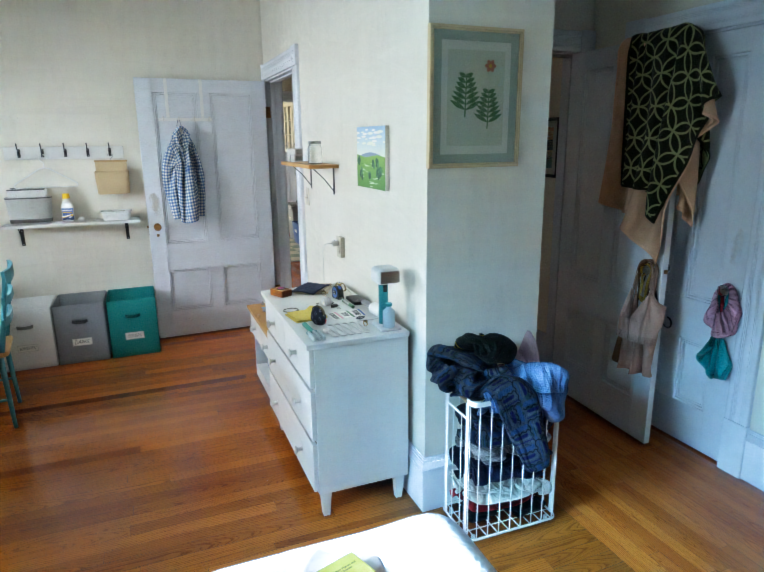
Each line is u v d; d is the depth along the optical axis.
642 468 2.863
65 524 2.483
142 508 2.587
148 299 4.389
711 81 2.513
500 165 2.301
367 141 2.703
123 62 4.357
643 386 3.031
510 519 2.454
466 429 2.250
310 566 1.341
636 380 3.075
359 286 3.069
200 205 4.649
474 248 2.365
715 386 2.864
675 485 2.721
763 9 2.450
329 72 3.178
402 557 1.384
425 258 2.300
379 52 2.519
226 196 4.767
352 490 2.705
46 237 4.415
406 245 2.457
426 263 2.297
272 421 3.376
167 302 4.742
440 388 2.243
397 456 2.575
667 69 2.655
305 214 3.957
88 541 2.376
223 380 3.959
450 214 2.288
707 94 2.505
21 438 3.208
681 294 2.996
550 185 3.867
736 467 2.769
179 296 4.783
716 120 2.609
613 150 3.002
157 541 2.373
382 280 2.390
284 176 4.970
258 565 1.354
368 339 2.376
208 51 4.560
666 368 3.132
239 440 3.165
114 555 2.295
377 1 2.484
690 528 2.422
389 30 2.401
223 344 4.659
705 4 2.709
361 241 2.971
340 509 2.567
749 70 2.549
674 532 2.398
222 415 3.455
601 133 3.180
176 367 4.194
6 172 4.227
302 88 3.713
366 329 2.469
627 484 2.732
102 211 4.476
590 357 3.413
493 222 2.372
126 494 2.690
